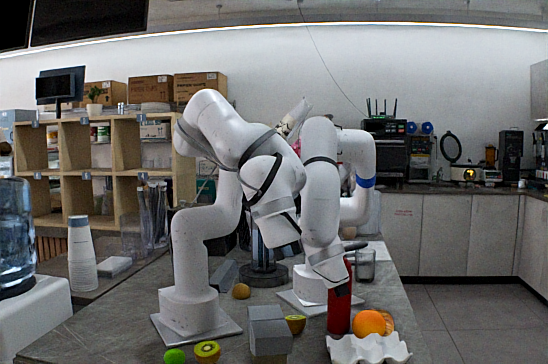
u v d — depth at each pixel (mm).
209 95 823
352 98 4490
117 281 1316
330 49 4461
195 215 930
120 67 4897
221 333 925
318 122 890
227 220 978
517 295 3305
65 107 4629
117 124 2001
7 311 878
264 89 4639
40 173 2072
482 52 4175
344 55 4444
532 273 3213
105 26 2594
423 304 3275
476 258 3575
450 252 3611
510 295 3321
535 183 3647
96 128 4662
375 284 1260
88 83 4543
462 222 3561
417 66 4324
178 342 875
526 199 3410
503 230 3502
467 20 3853
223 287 1246
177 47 4746
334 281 810
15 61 5156
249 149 755
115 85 4579
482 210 3516
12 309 895
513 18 4057
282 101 4623
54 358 784
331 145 884
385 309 1065
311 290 1088
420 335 903
